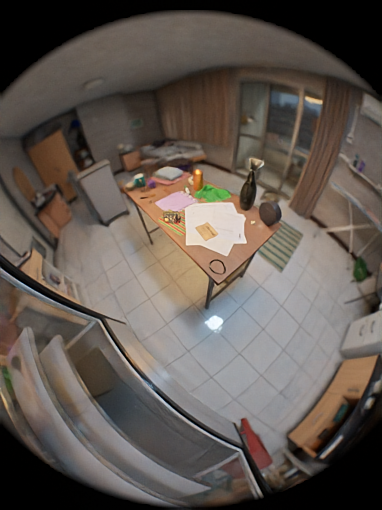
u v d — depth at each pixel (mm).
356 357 474
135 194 954
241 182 2369
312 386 601
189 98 1622
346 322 846
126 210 1952
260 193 2141
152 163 2286
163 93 1867
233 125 1731
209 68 843
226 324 1092
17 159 726
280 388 692
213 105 1551
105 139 2294
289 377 732
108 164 1293
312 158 1119
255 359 893
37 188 1514
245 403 676
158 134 3262
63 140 1505
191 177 986
